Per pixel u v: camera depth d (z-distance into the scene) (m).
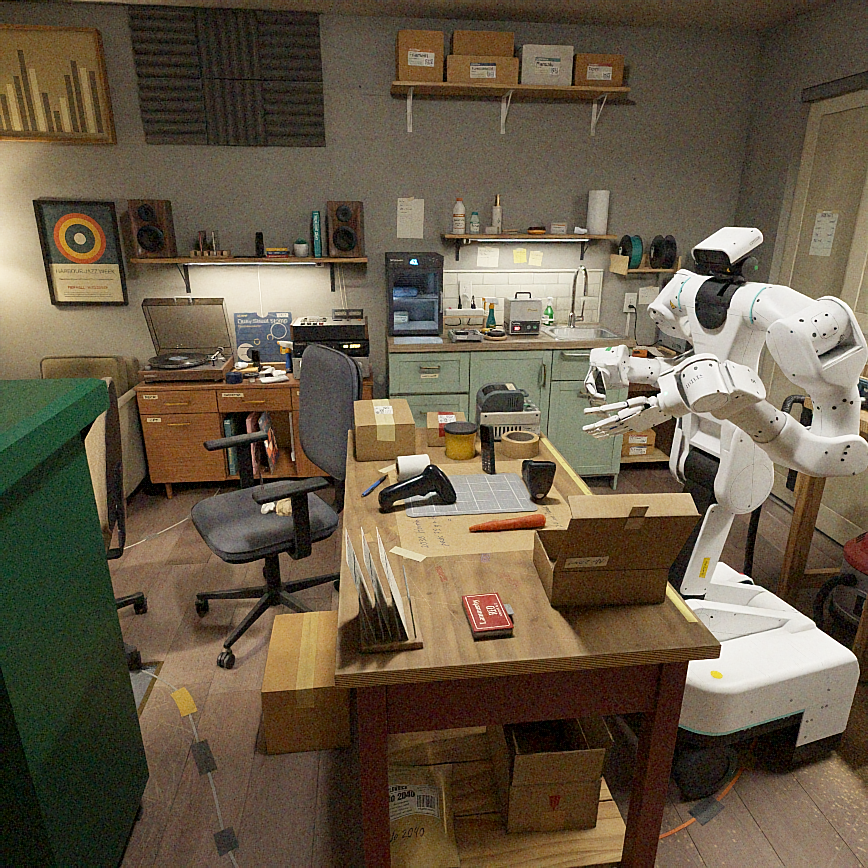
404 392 3.214
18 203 3.219
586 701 1.020
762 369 3.555
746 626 1.731
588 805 1.259
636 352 3.469
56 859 1.137
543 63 3.091
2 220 3.236
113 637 1.432
